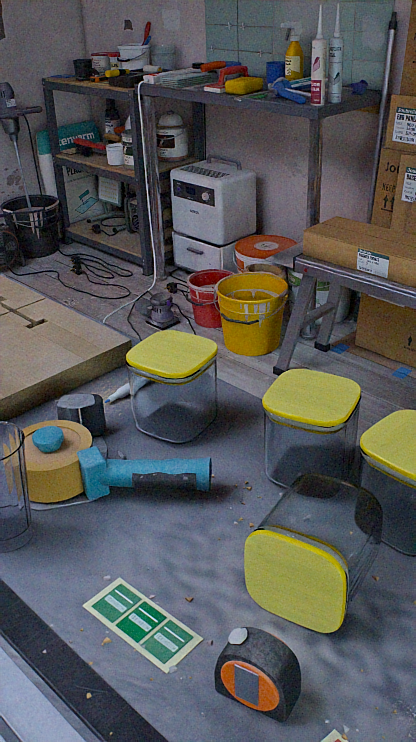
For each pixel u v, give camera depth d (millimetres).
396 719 588
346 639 662
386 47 2577
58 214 3899
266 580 671
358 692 612
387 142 2592
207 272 3039
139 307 3056
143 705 608
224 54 3136
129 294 3289
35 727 590
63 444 859
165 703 609
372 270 2197
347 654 647
